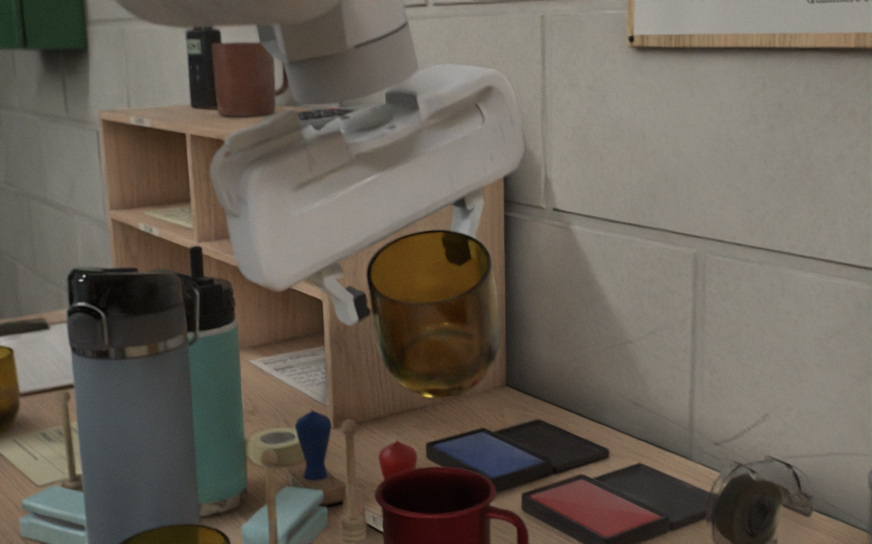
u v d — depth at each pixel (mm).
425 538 792
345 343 1172
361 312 681
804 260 962
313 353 1451
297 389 1312
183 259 1789
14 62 3049
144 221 1600
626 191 1129
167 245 1770
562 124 1196
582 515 929
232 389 971
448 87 663
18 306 3398
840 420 950
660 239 1103
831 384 952
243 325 1485
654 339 1124
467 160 693
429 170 677
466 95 669
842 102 905
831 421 958
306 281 1197
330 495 985
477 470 1023
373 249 1172
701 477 1033
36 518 940
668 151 1073
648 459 1079
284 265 630
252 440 1104
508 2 1249
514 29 1241
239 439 987
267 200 615
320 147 628
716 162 1025
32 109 2953
